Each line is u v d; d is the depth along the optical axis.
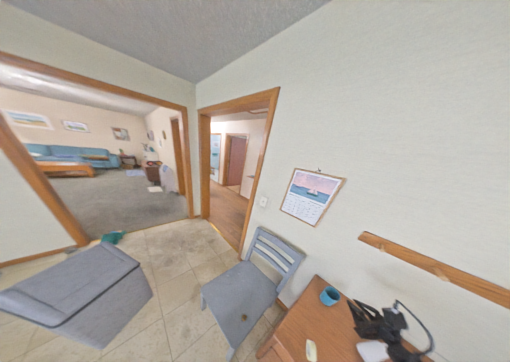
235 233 2.024
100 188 2.890
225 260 1.525
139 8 0.620
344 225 0.627
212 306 0.789
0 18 0.705
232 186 4.364
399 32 0.393
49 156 3.673
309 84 0.600
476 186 0.359
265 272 1.215
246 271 1.043
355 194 0.567
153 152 4.027
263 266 1.217
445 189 0.397
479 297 0.396
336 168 0.597
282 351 0.515
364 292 0.629
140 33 0.774
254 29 0.645
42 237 1.215
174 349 0.832
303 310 0.602
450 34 0.338
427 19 0.356
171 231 1.873
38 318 0.519
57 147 3.721
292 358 0.456
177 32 0.729
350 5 0.453
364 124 0.496
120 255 0.789
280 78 0.693
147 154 3.981
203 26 0.668
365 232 0.558
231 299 0.838
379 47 0.428
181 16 0.630
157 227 1.915
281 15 0.561
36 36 0.782
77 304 0.595
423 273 0.471
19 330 0.821
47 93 2.892
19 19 0.733
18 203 1.037
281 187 0.853
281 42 0.648
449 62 0.347
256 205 1.087
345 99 0.519
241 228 2.170
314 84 0.586
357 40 0.460
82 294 0.619
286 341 0.495
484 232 0.366
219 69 1.032
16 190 1.001
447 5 0.333
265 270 1.207
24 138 3.474
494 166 0.335
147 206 2.434
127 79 1.075
